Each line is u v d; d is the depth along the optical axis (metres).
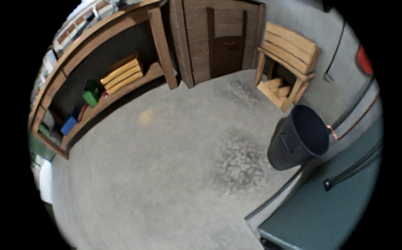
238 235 0.453
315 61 0.449
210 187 0.619
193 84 1.040
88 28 0.304
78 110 0.879
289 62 0.555
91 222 0.390
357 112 0.217
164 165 0.697
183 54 0.733
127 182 0.634
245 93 0.975
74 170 0.636
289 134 0.406
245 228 0.472
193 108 0.913
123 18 0.324
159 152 0.743
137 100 1.030
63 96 0.580
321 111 0.646
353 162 0.142
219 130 0.802
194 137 0.786
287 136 0.424
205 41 0.730
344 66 0.238
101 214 0.468
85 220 0.375
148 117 0.900
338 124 0.487
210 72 0.997
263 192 0.573
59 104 0.568
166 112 0.912
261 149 0.712
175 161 0.708
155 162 0.708
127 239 0.403
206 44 0.757
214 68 0.972
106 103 0.804
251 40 0.857
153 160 0.716
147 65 1.056
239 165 0.673
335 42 0.197
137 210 0.538
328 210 0.130
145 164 0.702
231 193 0.593
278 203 0.460
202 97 0.970
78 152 0.756
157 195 0.599
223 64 0.983
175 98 0.987
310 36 0.378
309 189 0.361
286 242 0.164
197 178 0.650
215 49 0.815
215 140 0.766
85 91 0.643
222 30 0.688
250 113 0.861
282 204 0.452
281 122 0.806
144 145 0.774
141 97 1.046
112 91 0.835
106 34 0.338
